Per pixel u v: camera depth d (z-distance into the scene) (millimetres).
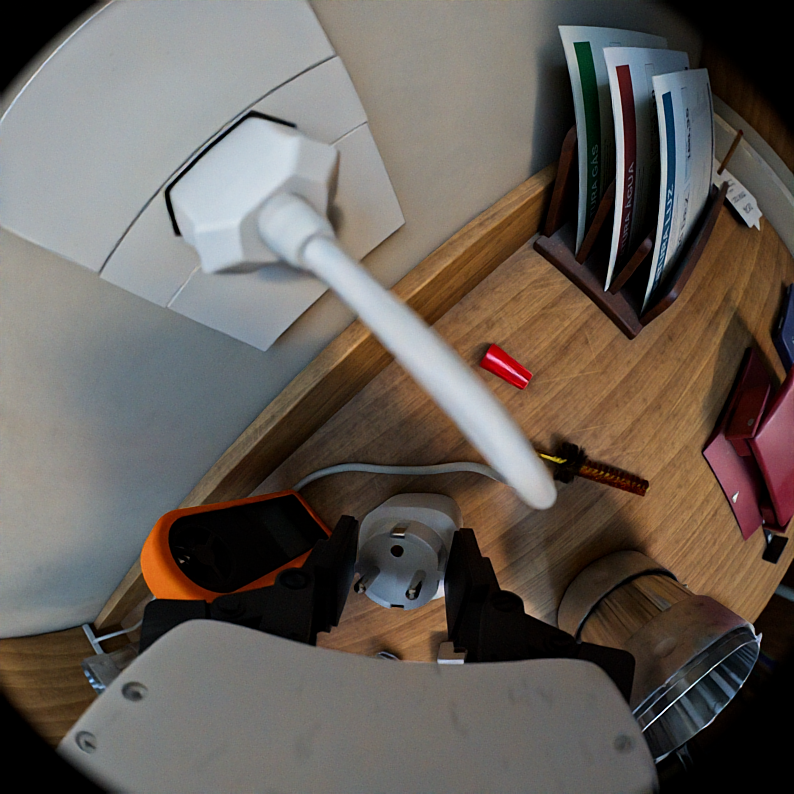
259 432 154
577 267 160
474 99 75
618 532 136
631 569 102
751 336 113
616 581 101
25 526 63
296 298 101
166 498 153
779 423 64
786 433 59
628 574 100
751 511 89
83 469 85
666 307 113
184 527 100
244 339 99
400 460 182
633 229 122
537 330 171
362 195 82
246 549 118
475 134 92
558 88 81
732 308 123
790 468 54
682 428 132
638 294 145
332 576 83
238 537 121
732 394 115
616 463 145
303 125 51
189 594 76
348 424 195
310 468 197
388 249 126
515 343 174
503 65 62
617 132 63
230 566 106
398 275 147
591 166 103
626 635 67
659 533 126
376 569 110
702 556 108
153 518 157
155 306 72
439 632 155
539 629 62
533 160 127
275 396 159
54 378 55
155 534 84
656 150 81
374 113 65
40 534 75
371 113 65
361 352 155
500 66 62
